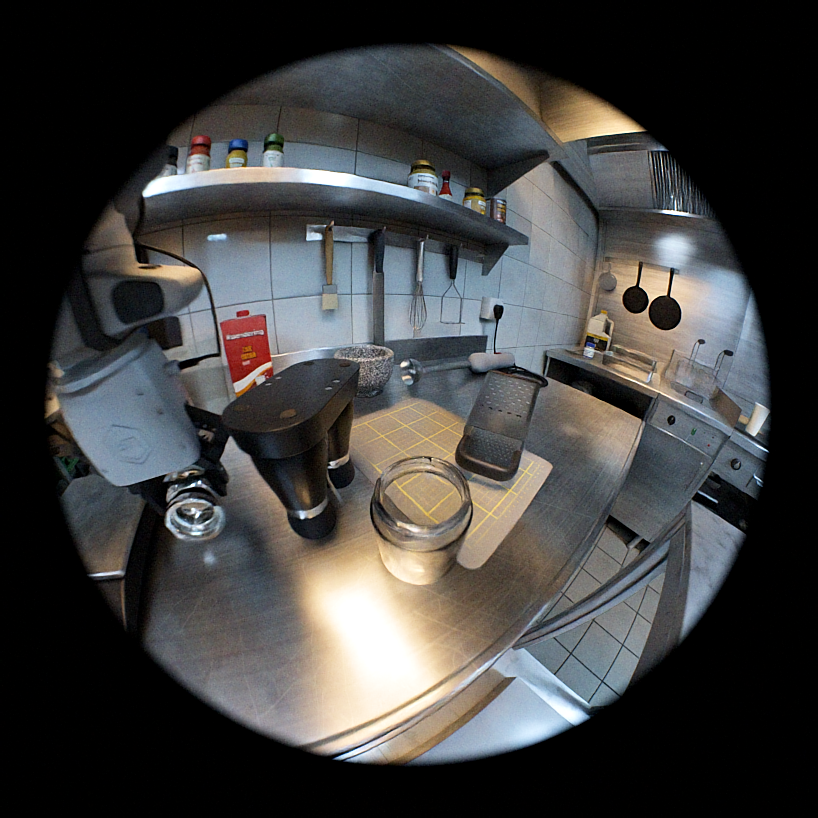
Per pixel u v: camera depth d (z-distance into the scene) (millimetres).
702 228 484
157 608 87
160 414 106
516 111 245
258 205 318
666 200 602
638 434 382
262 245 390
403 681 92
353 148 365
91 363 67
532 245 822
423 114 308
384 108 286
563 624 334
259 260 402
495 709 274
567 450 341
